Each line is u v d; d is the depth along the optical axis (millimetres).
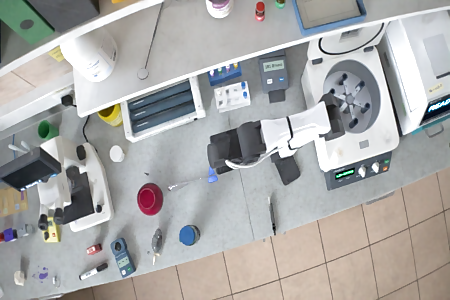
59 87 1195
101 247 1380
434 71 1091
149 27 876
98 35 739
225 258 2243
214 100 1424
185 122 1392
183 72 859
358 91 1279
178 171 1402
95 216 1348
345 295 2181
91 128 1437
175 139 1415
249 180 1386
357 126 1322
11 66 543
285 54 1430
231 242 1365
